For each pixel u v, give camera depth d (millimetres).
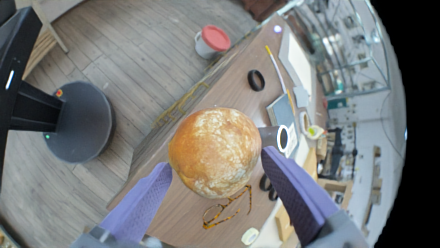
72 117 713
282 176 65
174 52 1223
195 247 228
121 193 199
